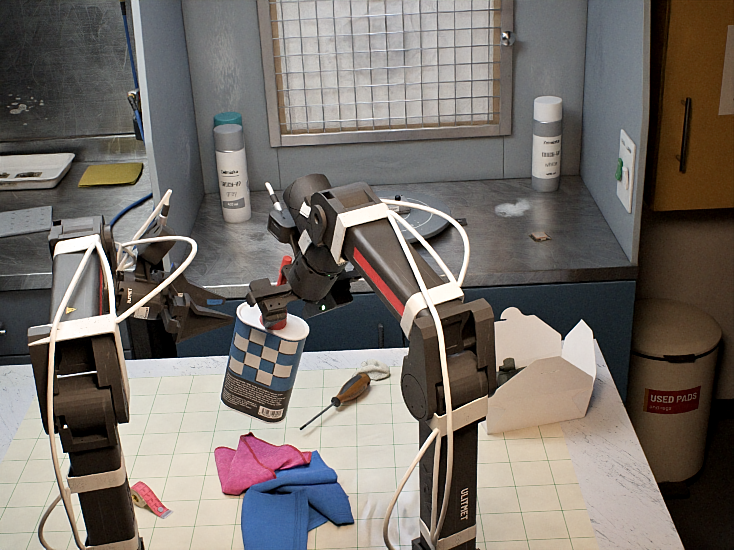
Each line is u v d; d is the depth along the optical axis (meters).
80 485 1.083
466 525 1.131
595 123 2.241
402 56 2.309
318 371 1.859
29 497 1.567
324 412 1.738
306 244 1.236
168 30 2.080
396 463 1.601
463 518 1.123
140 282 1.285
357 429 1.689
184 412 1.759
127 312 1.037
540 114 2.273
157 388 1.833
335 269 1.243
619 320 2.045
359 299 2.016
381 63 2.316
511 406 1.634
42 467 1.635
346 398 1.742
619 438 1.632
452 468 1.081
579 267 1.995
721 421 2.944
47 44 2.427
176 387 1.833
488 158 2.414
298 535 1.444
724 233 2.685
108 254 1.248
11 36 2.417
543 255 2.051
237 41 2.280
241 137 2.208
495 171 2.429
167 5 2.081
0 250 2.083
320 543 1.442
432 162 2.417
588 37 2.266
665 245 2.699
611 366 2.094
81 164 2.533
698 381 2.536
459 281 1.046
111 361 1.032
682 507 2.615
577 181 2.403
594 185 2.282
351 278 1.349
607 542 1.416
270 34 2.262
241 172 2.232
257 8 2.236
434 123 2.380
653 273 2.737
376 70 2.323
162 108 1.981
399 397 1.769
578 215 2.223
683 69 2.189
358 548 1.429
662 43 2.193
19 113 2.503
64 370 1.051
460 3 2.257
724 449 2.824
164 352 2.830
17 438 1.712
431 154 2.408
